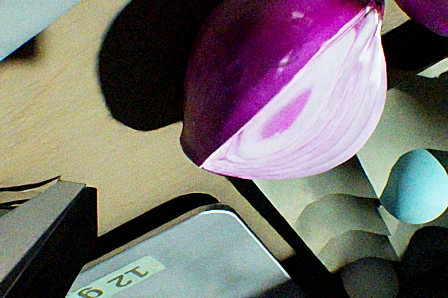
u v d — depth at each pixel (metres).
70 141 0.197
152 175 0.233
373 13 0.142
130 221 0.258
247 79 0.126
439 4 0.130
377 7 0.142
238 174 0.168
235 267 0.307
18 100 0.172
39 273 0.059
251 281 0.334
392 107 0.240
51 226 0.066
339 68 0.150
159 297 0.304
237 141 0.163
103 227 0.254
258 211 0.296
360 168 0.229
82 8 0.153
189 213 0.243
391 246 0.322
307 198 0.248
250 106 0.127
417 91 0.227
